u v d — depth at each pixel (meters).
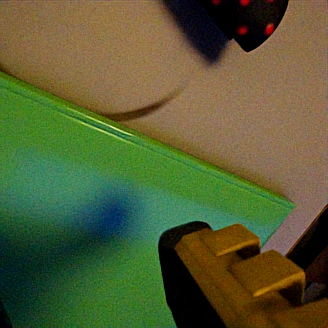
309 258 1.727
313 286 1.525
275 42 0.111
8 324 0.052
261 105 0.124
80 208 0.117
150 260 0.142
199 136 0.124
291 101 0.126
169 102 0.113
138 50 0.101
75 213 0.117
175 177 0.120
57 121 0.097
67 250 0.126
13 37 0.090
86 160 0.107
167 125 0.118
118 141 0.106
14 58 0.093
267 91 0.121
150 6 0.095
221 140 0.128
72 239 0.124
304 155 0.144
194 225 0.056
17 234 0.116
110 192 0.116
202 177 0.124
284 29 0.110
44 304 0.140
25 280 0.129
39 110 0.094
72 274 0.134
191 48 0.105
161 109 0.114
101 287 0.143
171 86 0.110
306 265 1.757
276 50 0.113
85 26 0.094
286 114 0.129
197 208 0.132
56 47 0.095
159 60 0.104
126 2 0.093
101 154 0.107
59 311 0.145
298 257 1.694
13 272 0.125
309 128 0.136
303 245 1.646
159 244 0.055
